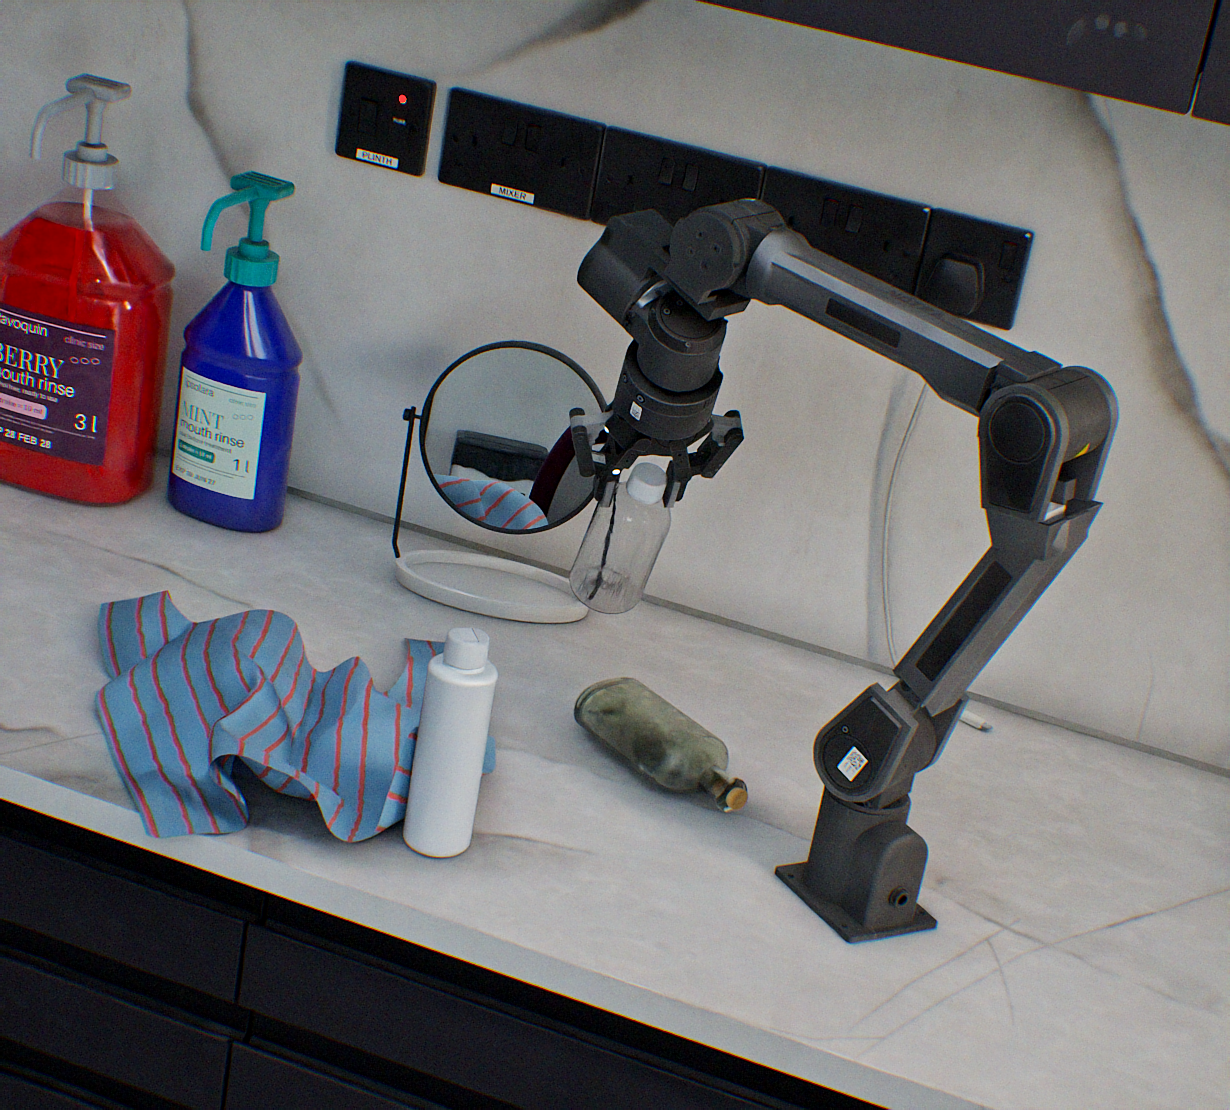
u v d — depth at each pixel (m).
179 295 2.400
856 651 2.272
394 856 1.838
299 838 1.840
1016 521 1.694
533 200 2.234
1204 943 1.912
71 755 1.897
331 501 2.411
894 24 1.729
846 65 2.108
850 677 2.245
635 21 2.159
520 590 2.282
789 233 1.795
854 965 1.803
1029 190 2.087
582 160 2.206
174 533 2.295
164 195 2.372
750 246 1.798
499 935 1.764
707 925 1.820
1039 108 2.063
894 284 2.143
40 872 1.912
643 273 1.856
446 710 1.795
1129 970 1.858
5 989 1.961
